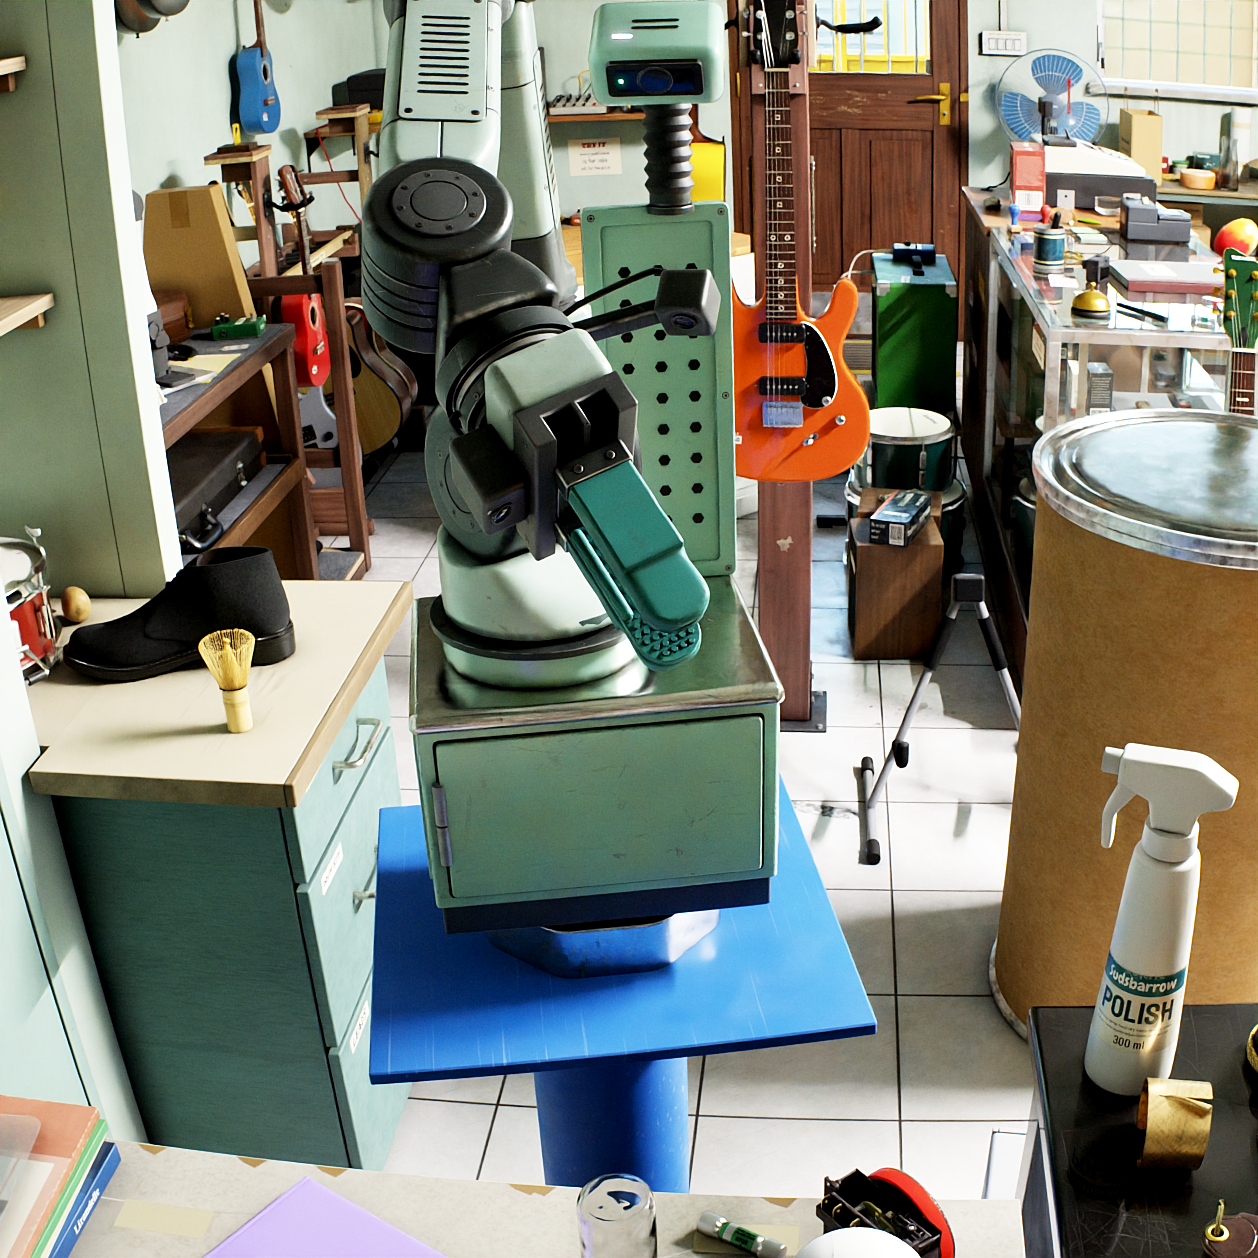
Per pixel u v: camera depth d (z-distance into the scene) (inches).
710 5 38.60
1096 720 80.25
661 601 24.25
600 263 43.78
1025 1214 40.79
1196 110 219.18
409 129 28.39
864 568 136.70
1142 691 77.33
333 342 153.74
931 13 219.30
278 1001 71.71
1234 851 78.77
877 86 225.31
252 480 137.15
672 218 43.41
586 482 25.02
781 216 105.94
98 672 71.88
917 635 139.35
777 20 100.67
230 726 67.11
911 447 149.77
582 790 42.33
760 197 111.55
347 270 224.01
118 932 71.25
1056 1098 36.56
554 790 42.24
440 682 42.67
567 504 26.43
